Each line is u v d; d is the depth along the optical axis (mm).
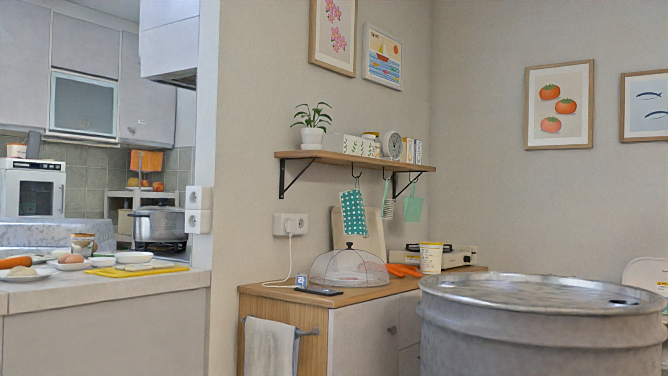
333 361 1596
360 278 2006
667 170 2290
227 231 1784
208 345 1730
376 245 2466
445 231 2877
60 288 1345
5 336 1263
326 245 2215
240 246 1832
